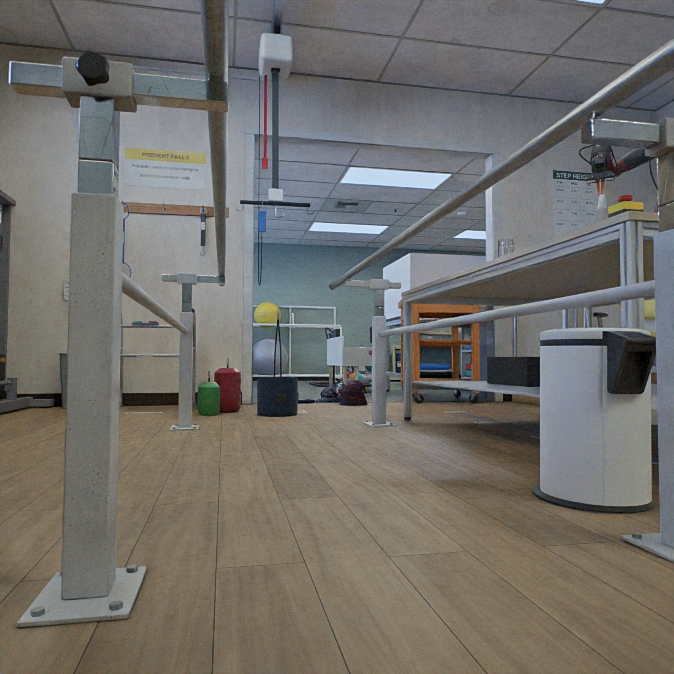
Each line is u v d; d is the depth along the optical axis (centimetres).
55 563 96.6
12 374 416.0
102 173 84.0
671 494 103.4
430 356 1036.0
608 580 89.9
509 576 91.5
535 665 64.7
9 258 415.6
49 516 125.6
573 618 76.6
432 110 490.9
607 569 94.7
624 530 116.6
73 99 85.6
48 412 374.3
